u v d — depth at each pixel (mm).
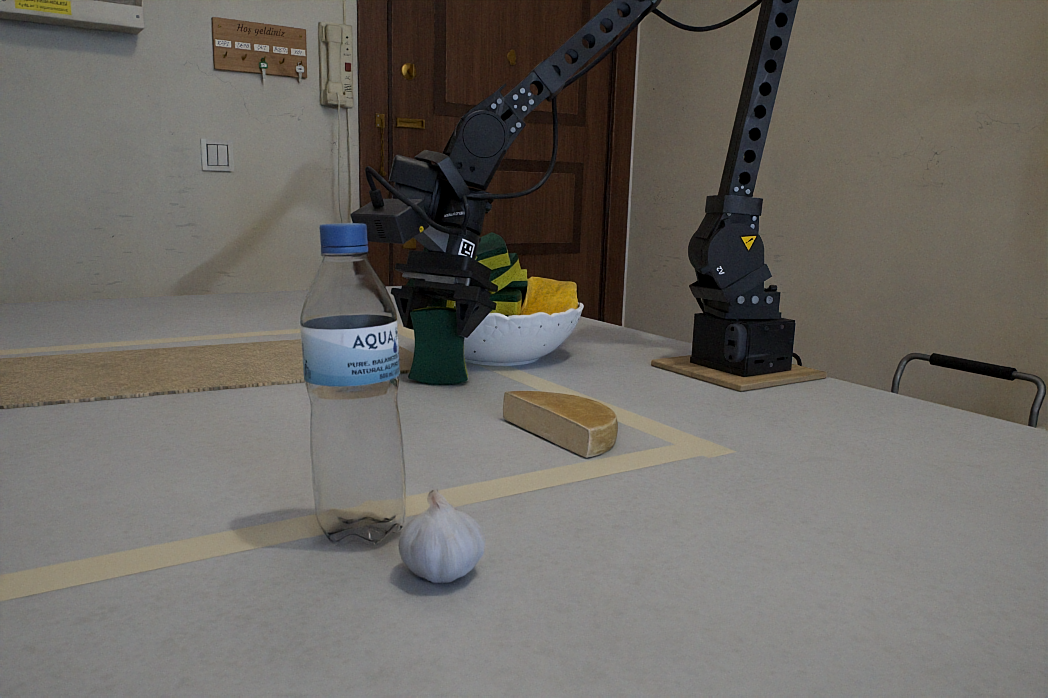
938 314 2107
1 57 1907
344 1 2316
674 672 395
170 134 2139
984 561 526
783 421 840
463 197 912
